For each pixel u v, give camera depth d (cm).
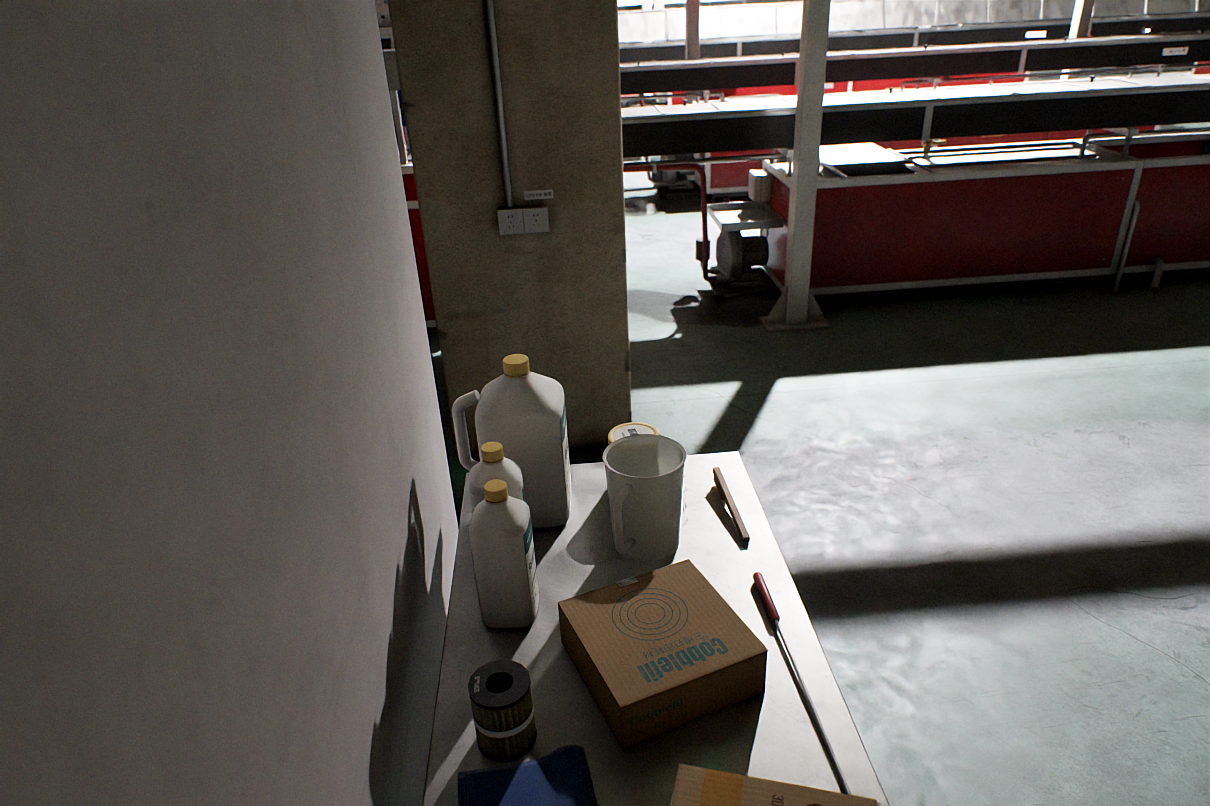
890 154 468.8
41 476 40.4
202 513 57.6
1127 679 219.0
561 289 304.5
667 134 422.0
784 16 841.6
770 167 461.3
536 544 142.8
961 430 336.7
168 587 52.0
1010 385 369.5
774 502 297.7
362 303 109.4
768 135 426.2
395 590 116.0
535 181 285.3
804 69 379.5
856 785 98.5
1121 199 440.2
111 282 48.1
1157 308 439.8
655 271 529.3
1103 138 448.6
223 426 62.2
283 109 82.4
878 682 221.9
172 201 56.6
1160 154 492.1
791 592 129.1
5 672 36.9
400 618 117.8
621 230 295.8
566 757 101.7
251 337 69.2
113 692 45.1
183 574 54.1
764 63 634.1
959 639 234.4
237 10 71.7
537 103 273.5
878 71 643.9
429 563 144.2
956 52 641.4
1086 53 649.9
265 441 70.6
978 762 198.6
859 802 87.9
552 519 145.3
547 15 261.4
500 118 272.4
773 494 302.2
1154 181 436.9
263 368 71.4
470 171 282.0
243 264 68.7
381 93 133.2
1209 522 276.5
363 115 118.7
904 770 197.6
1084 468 308.3
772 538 141.4
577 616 115.1
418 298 153.7
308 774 75.0
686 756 103.2
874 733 207.4
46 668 39.7
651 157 846.7
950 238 442.9
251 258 70.6
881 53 637.1
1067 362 387.5
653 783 100.0
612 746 105.0
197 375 58.5
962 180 428.5
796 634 121.0
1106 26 837.5
